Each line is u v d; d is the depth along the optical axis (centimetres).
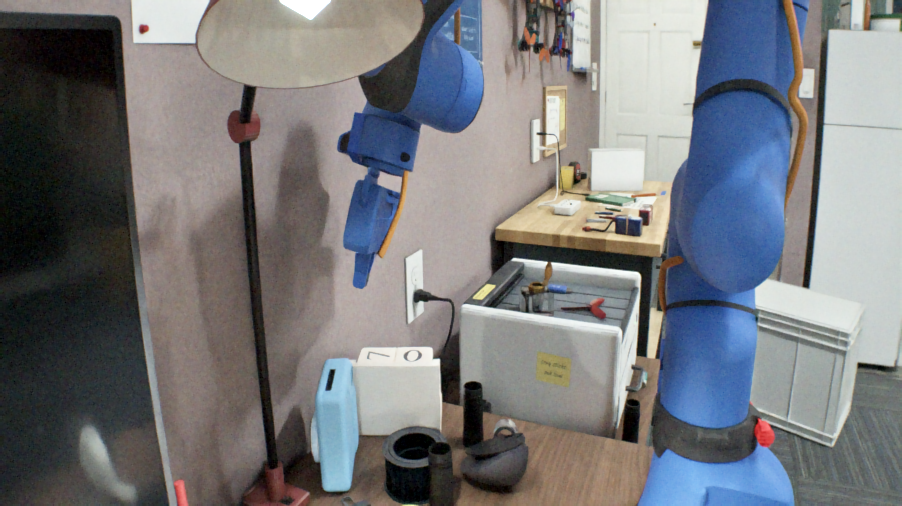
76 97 31.5
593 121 296.6
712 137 54.5
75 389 32.4
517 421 93.5
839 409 207.5
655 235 147.2
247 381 75.3
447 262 134.2
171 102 61.1
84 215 32.6
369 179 70.6
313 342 88.7
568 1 194.3
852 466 196.2
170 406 63.2
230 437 72.6
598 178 205.0
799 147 52.8
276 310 80.2
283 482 73.2
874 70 240.8
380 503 75.2
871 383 251.7
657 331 209.2
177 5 60.3
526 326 111.0
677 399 62.9
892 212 247.0
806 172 260.6
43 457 30.4
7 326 28.3
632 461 81.6
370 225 71.0
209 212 67.6
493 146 158.0
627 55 504.3
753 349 60.1
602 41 510.0
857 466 195.8
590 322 117.0
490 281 131.1
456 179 136.0
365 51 37.9
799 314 218.3
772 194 49.9
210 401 69.1
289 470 81.7
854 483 187.1
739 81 53.1
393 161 76.8
